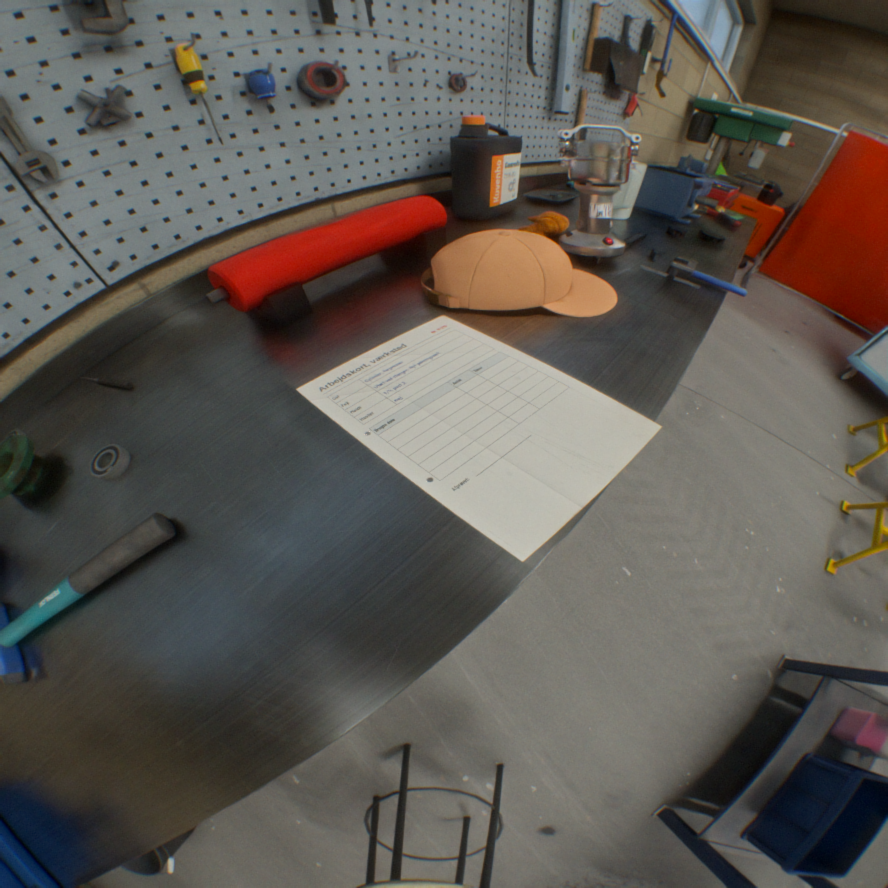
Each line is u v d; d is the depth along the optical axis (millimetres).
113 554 222
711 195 1005
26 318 282
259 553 252
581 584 1004
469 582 238
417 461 297
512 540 254
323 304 443
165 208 316
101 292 351
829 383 1507
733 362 1580
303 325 416
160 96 170
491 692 812
